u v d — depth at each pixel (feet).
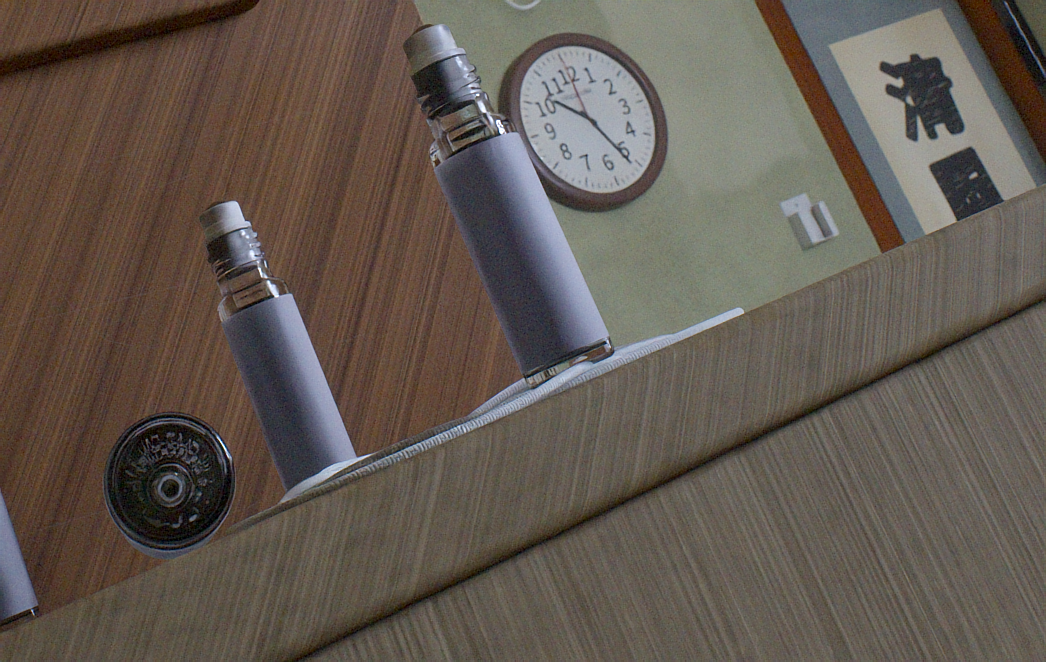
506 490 0.766
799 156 9.252
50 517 1.492
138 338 1.594
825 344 0.866
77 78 1.686
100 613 0.680
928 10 10.059
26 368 1.541
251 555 0.711
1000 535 0.871
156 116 1.701
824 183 9.235
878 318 0.885
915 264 0.910
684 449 0.809
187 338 1.612
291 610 0.708
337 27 1.830
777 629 0.801
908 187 9.411
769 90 9.374
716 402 0.827
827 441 0.857
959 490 0.874
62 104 1.667
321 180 1.742
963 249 0.927
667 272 8.610
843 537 0.836
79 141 1.657
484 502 0.760
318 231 1.715
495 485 0.766
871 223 9.228
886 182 9.369
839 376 0.860
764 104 9.318
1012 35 9.660
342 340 1.673
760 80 9.381
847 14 9.803
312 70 1.795
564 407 0.796
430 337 1.712
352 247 1.722
